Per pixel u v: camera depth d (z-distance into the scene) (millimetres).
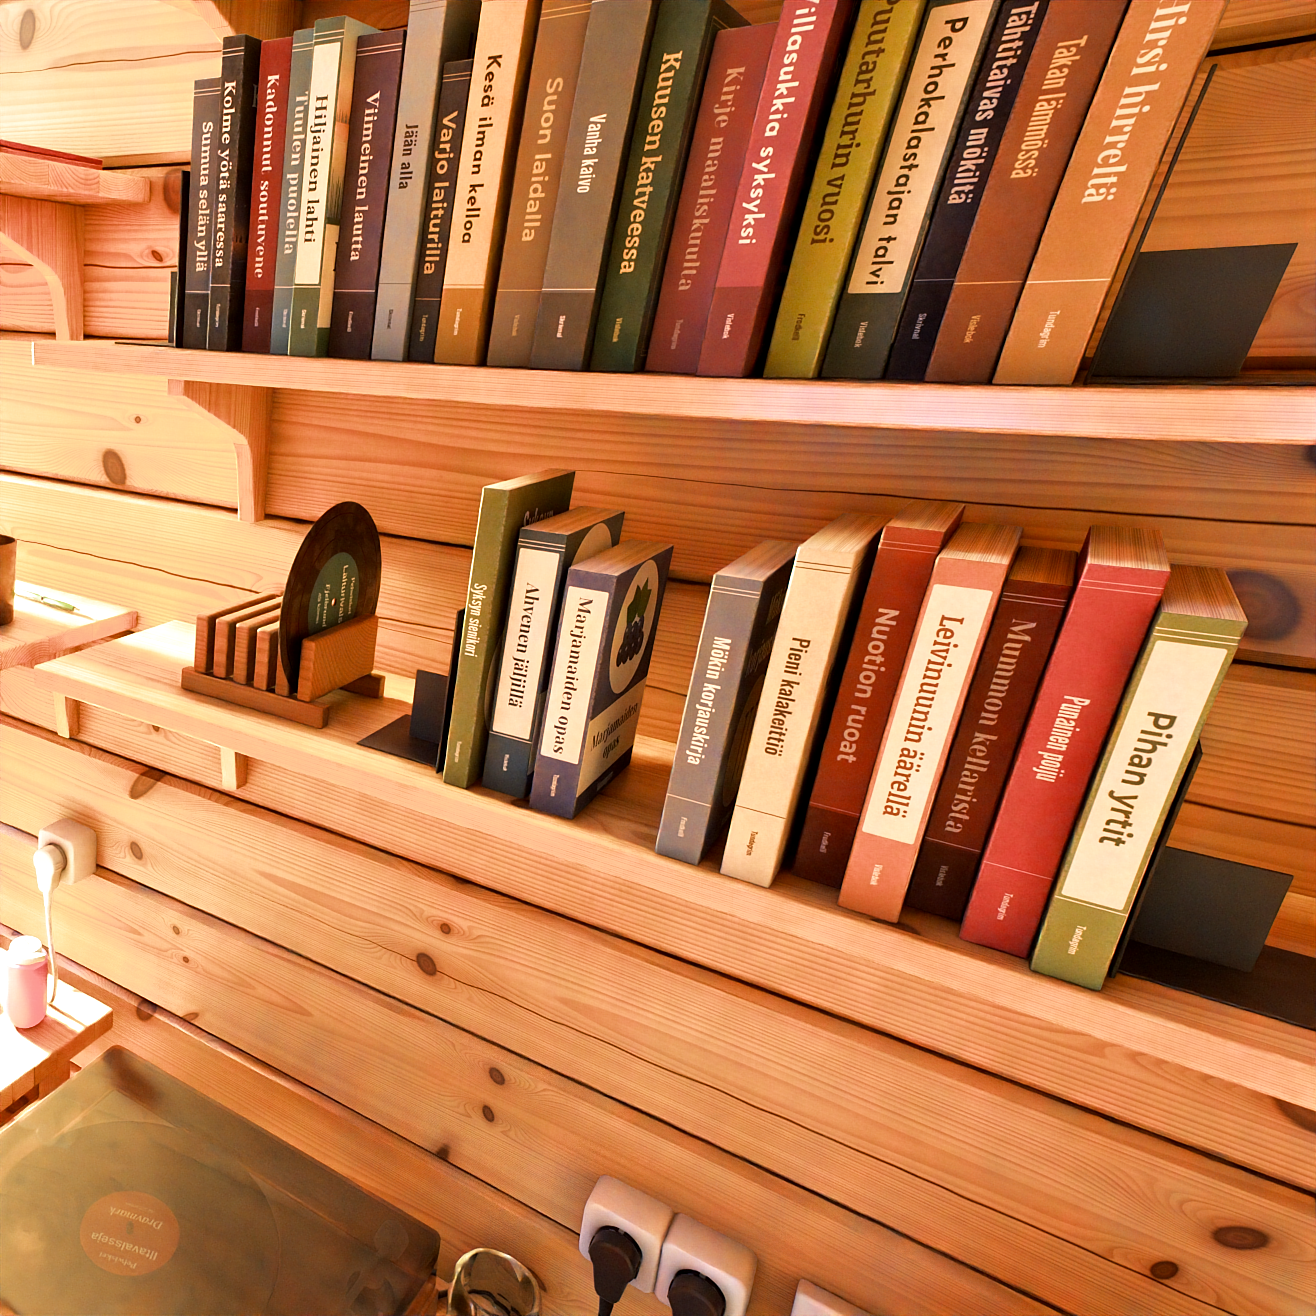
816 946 878
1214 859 615
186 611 1196
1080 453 717
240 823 1221
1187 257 568
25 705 1405
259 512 1091
